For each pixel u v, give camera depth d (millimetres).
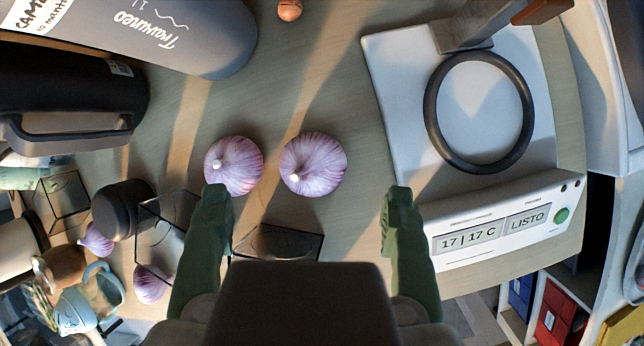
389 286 261
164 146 270
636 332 294
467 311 401
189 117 256
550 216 165
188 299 75
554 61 169
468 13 131
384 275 259
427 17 191
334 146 206
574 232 204
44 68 117
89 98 172
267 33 221
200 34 145
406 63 189
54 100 135
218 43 168
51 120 140
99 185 308
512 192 167
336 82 222
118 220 226
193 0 117
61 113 146
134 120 249
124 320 1065
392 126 204
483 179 199
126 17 89
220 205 133
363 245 255
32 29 55
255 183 236
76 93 155
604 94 137
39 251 365
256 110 241
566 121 182
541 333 703
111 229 230
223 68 207
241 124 247
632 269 270
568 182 144
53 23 60
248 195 264
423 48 183
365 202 244
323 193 218
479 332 338
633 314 297
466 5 128
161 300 336
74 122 167
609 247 339
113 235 232
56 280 286
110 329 969
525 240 183
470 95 185
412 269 91
